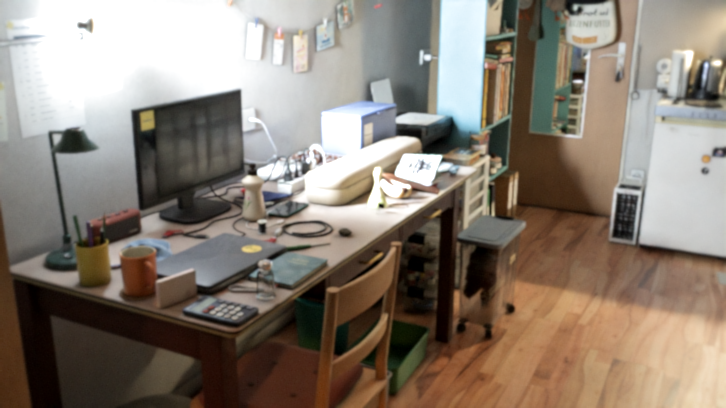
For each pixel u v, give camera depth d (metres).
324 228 2.097
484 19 3.514
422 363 2.818
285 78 2.876
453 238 2.845
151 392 2.408
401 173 2.569
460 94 3.669
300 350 1.931
